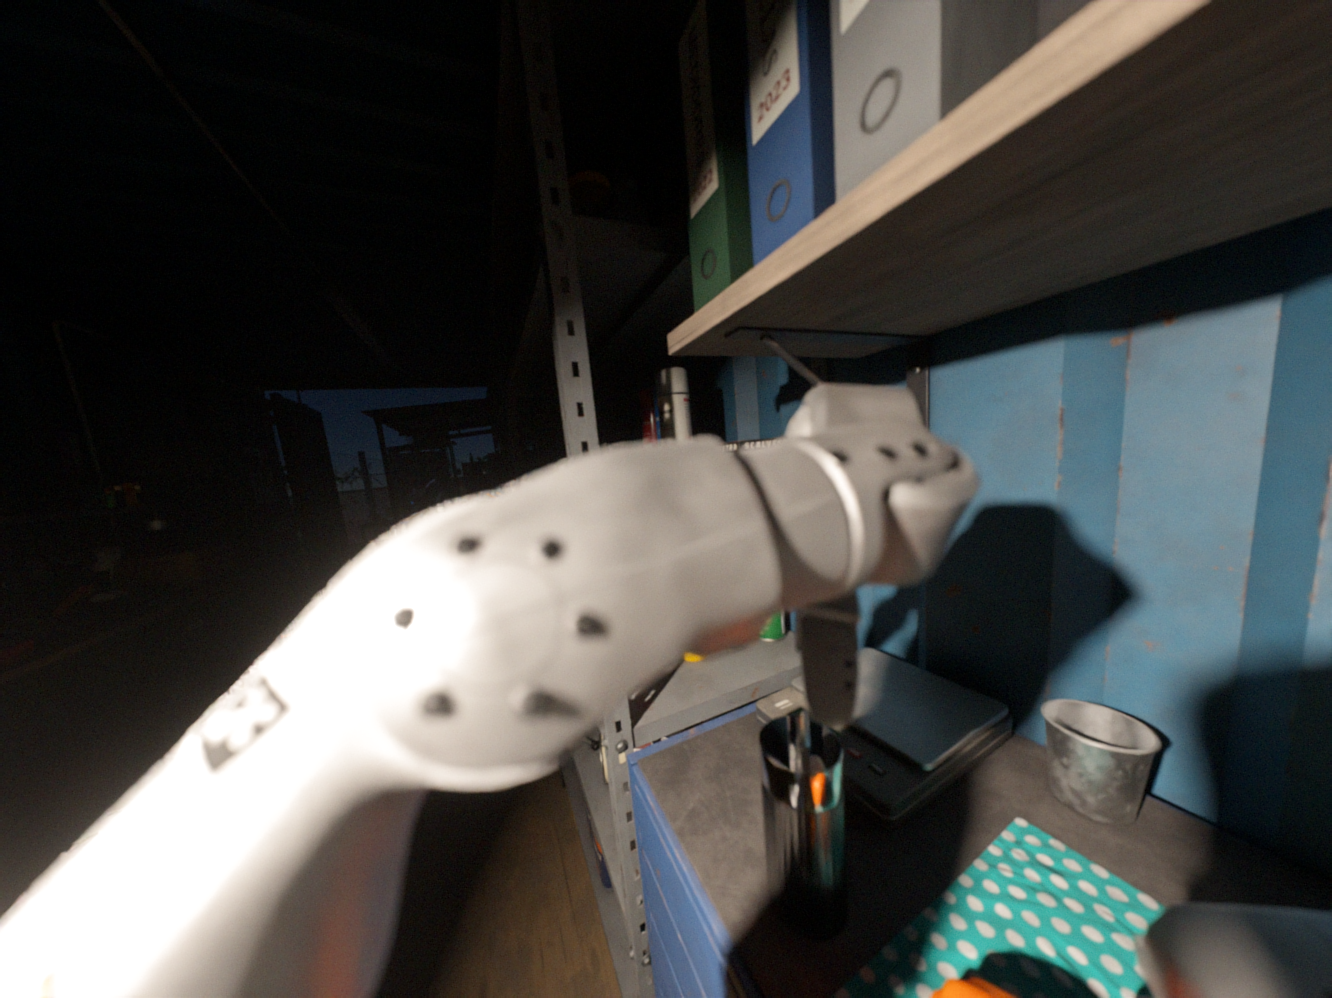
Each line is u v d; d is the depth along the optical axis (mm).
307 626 88
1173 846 332
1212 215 258
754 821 391
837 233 245
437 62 1058
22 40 915
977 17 212
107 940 60
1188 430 353
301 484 2939
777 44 301
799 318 383
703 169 401
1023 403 429
